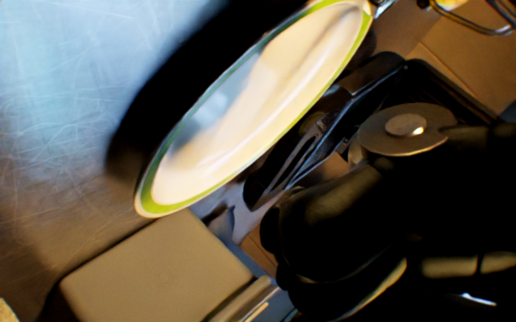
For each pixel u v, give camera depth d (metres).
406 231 0.084
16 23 0.226
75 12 0.246
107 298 0.520
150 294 0.538
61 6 0.237
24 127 0.287
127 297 0.528
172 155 0.456
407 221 0.082
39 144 0.311
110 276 0.535
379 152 0.082
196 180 0.542
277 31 0.366
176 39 0.329
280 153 0.656
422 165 0.081
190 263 0.578
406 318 0.124
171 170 0.482
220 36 0.368
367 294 0.111
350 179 0.080
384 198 0.079
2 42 0.228
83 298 0.510
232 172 0.582
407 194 0.080
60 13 0.240
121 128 0.369
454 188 0.080
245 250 1.424
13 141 0.290
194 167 0.525
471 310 0.123
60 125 0.311
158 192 0.470
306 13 0.378
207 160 0.539
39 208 0.375
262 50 0.418
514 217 0.080
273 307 0.984
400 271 0.116
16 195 0.338
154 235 0.581
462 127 0.081
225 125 0.495
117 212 0.495
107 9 0.261
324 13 0.446
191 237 0.598
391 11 0.631
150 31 0.302
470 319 0.122
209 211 0.765
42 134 0.305
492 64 0.950
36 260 0.445
